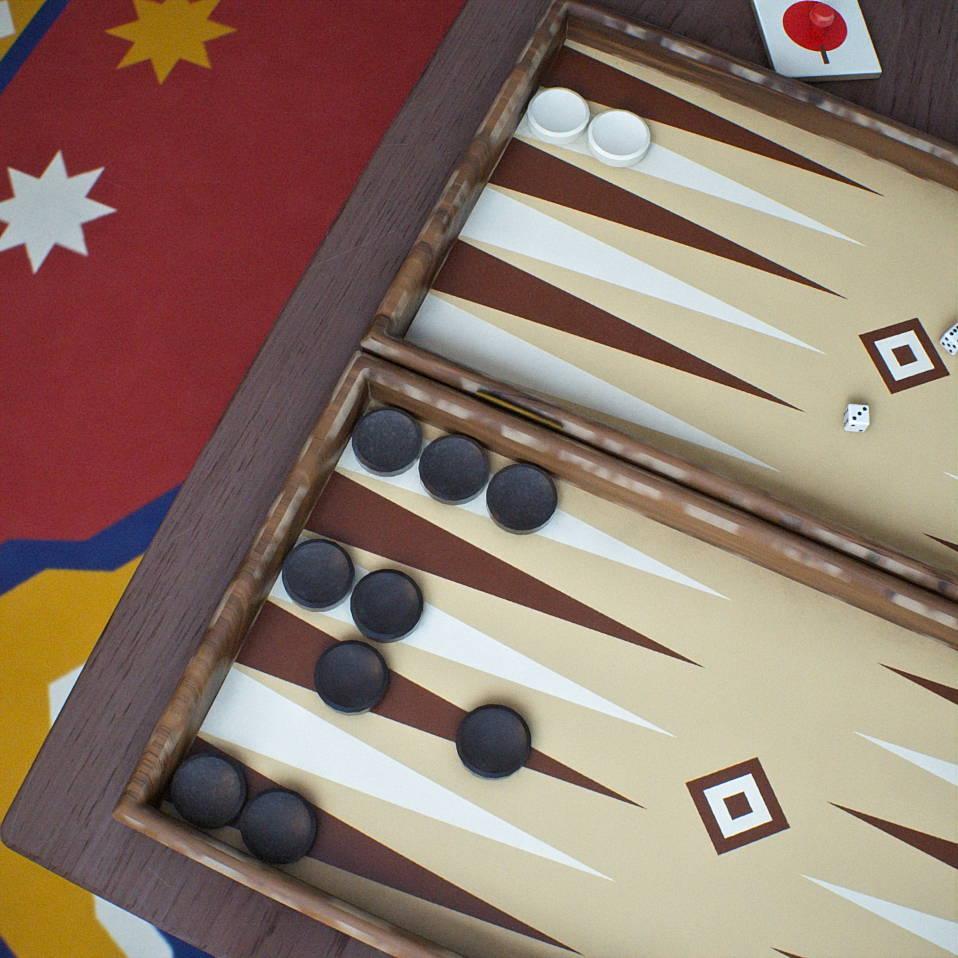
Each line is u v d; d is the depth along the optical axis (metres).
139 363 1.098
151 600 0.580
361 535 0.586
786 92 0.650
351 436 0.602
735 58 0.653
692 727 0.558
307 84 1.201
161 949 0.932
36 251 1.135
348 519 0.588
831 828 0.543
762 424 0.608
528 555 0.584
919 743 0.557
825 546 0.571
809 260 0.639
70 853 0.540
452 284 0.630
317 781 0.547
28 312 1.113
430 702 0.560
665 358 0.619
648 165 0.657
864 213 0.650
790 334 0.625
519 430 0.579
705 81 0.669
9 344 1.102
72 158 1.169
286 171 1.166
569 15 0.668
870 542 0.564
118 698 0.564
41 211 1.149
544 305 0.627
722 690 0.564
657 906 0.531
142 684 0.566
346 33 1.223
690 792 0.548
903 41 0.698
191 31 1.222
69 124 1.183
